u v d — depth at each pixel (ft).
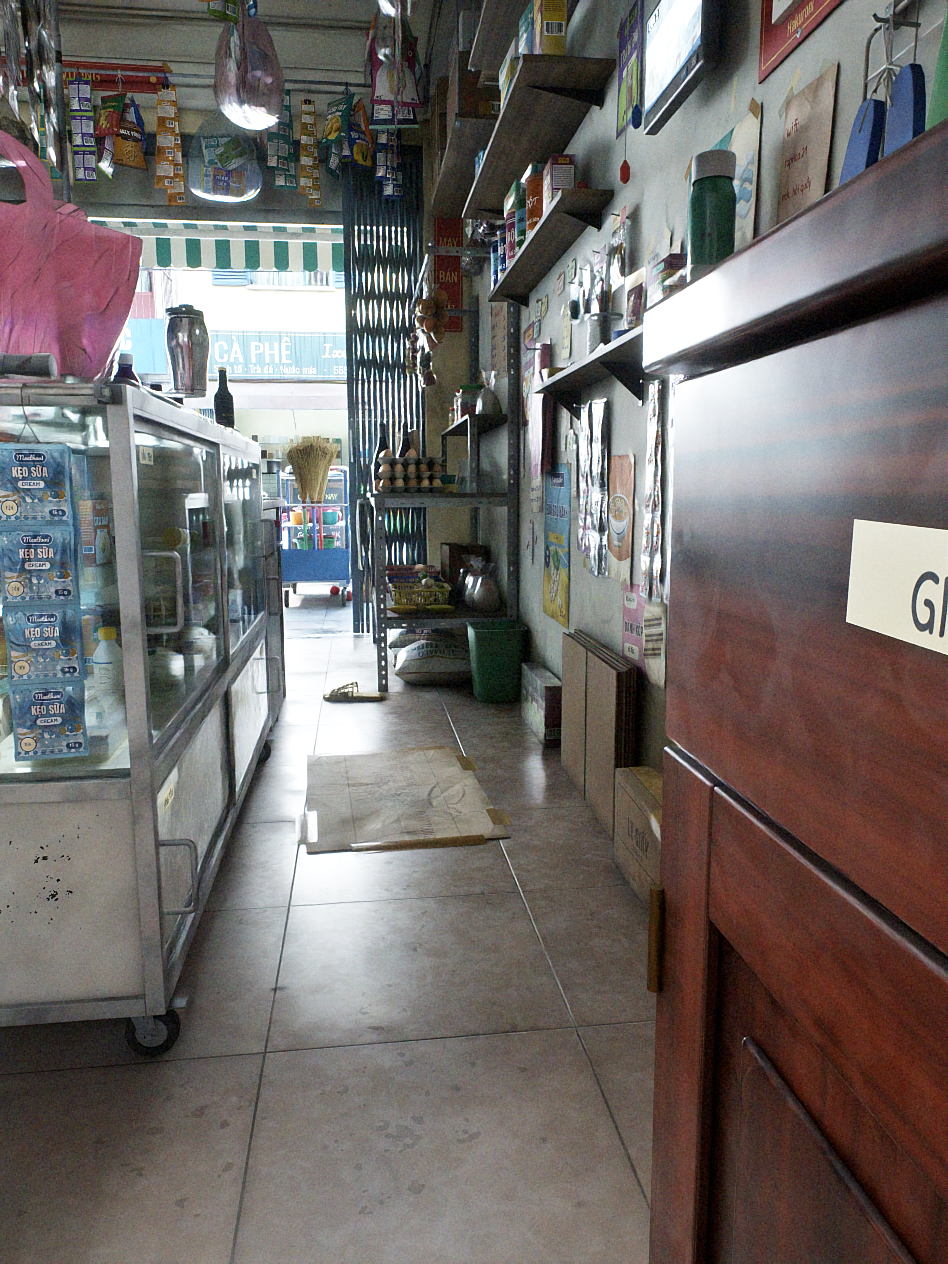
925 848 0.693
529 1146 3.502
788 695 0.909
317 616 18.522
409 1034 4.229
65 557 3.344
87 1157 3.455
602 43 7.180
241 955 4.959
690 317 1.044
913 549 0.697
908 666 0.709
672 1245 1.302
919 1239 0.750
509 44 8.763
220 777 5.794
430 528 15.772
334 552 19.668
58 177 13.509
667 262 5.244
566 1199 3.239
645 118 5.456
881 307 0.781
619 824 6.011
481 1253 3.011
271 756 8.699
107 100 13.266
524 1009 4.429
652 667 6.291
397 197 14.131
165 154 13.574
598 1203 3.220
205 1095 3.808
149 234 19.674
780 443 0.913
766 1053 1.030
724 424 1.050
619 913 5.431
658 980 1.324
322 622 17.663
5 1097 3.801
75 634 3.408
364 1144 3.517
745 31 4.612
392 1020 4.342
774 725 0.941
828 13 3.787
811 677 0.862
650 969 1.324
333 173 14.125
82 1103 3.761
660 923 1.311
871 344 0.749
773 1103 0.979
